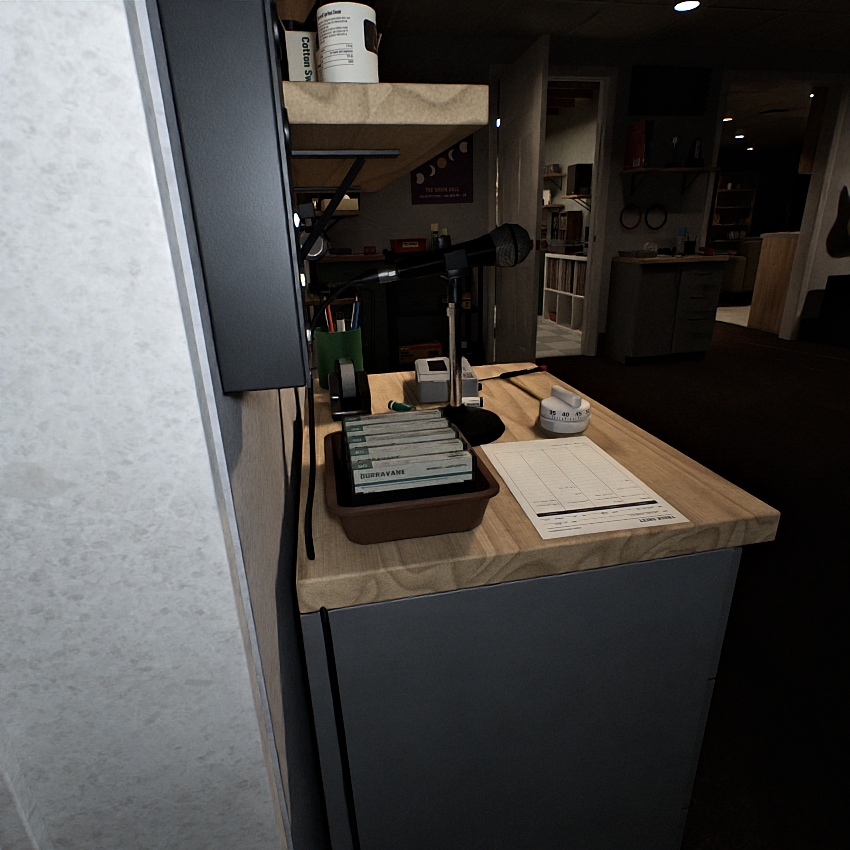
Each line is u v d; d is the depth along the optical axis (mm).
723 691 1263
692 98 3933
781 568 1700
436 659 470
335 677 444
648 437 674
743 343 4774
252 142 240
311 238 442
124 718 292
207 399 262
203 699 298
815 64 4054
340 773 493
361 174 609
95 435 238
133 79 198
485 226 3968
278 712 367
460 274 627
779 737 1148
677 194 4180
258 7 224
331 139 370
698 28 3515
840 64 4092
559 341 5081
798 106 6093
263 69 231
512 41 3594
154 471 249
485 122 332
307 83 306
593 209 4141
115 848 321
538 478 572
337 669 452
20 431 232
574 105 5773
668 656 529
